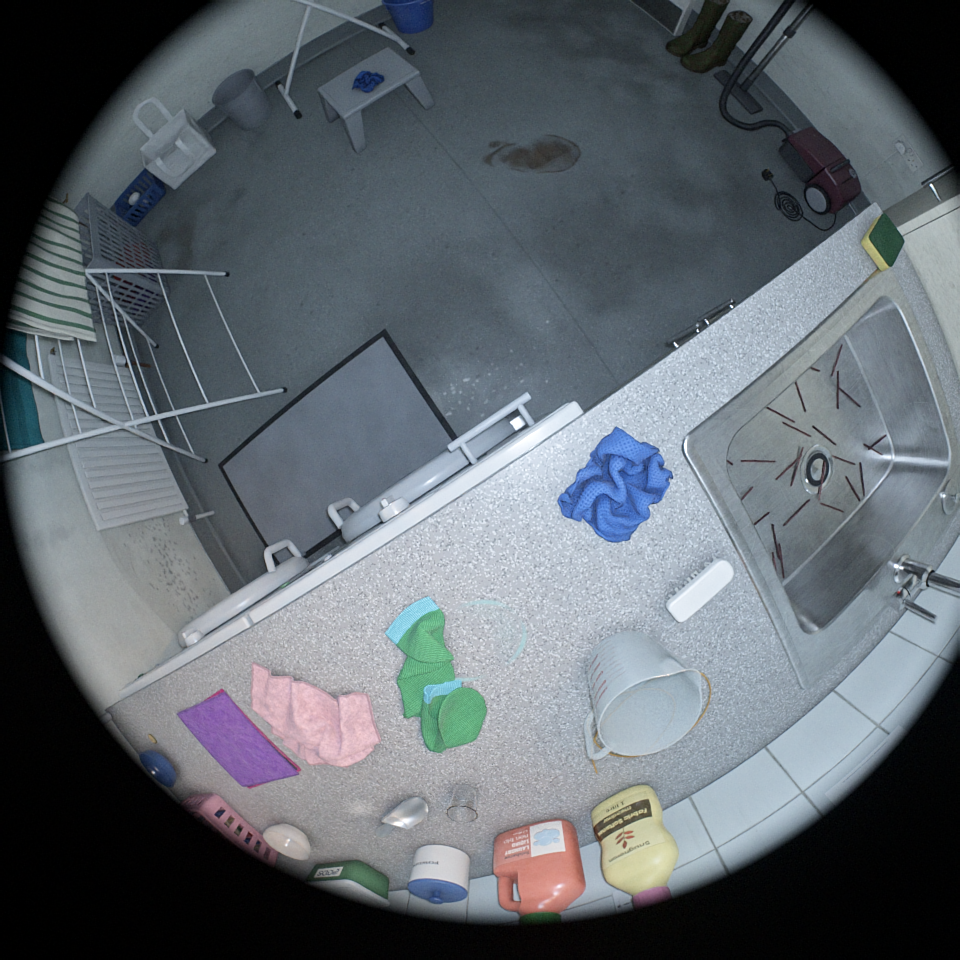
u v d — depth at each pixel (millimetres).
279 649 531
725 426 538
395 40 1468
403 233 1468
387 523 622
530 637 533
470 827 521
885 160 1128
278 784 521
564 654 532
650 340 1459
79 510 820
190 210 1473
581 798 524
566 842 456
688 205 1474
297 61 1462
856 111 1092
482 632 533
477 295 1462
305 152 1479
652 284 1464
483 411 1451
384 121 1482
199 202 1474
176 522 1261
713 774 524
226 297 1461
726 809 441
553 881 366
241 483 1434
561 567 536
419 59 1493
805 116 1382
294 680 529
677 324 1461
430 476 790
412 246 1466
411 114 1483
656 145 1481
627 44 1499
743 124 1455
